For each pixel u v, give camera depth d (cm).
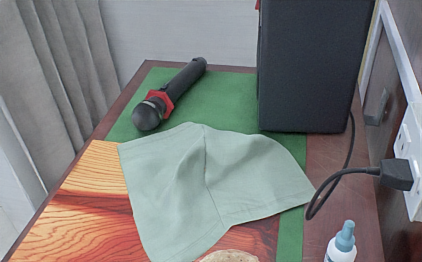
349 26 50.7
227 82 78.7
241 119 68.8
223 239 49.0
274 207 52.3
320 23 50.8
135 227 51.0
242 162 57.6
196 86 78.0
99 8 147.1
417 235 47.0
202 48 149.0
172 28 146.1
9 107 106.9
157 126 68.2
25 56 104.4
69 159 130.6
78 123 142.9
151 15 144.4
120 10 145.8
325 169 58.3
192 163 55.7
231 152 55.9
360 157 60.0
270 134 65.2
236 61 149.6
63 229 51.2
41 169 123.1
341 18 50.1
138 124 63.8
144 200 53.4
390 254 57.2
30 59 105.7
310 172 57.9
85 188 56.9
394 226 56.6
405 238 51.2
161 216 51.9
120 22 149.1
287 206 52.3
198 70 77.6
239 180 56.6
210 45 147.4
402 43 61.9
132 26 149.2
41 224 52.0
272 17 50.9
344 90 57.1
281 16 50.7
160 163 59.8
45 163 123.7
